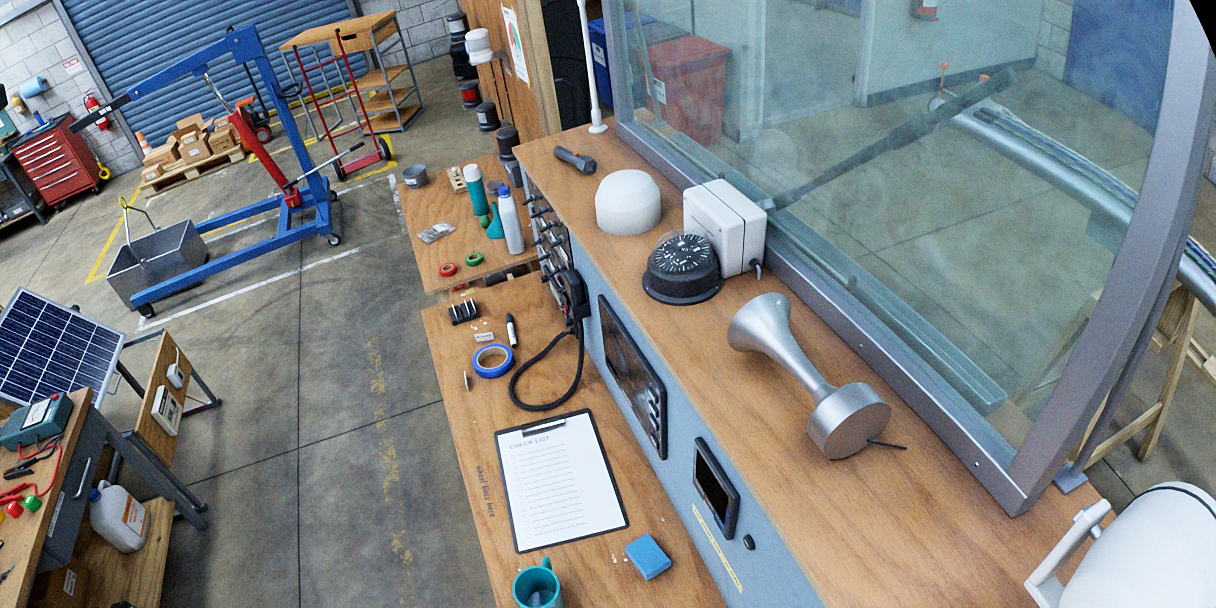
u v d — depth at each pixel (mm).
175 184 6070
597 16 4921
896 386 706
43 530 1570
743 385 784
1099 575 325
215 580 2361
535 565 1103
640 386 1035
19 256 6032
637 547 1055
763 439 717
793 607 680
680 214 1104
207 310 3962
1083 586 337
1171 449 1626
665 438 1011
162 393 2527
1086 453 522
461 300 1751
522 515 1182
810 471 669
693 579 1008
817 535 613
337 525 2423
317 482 2617
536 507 1188
